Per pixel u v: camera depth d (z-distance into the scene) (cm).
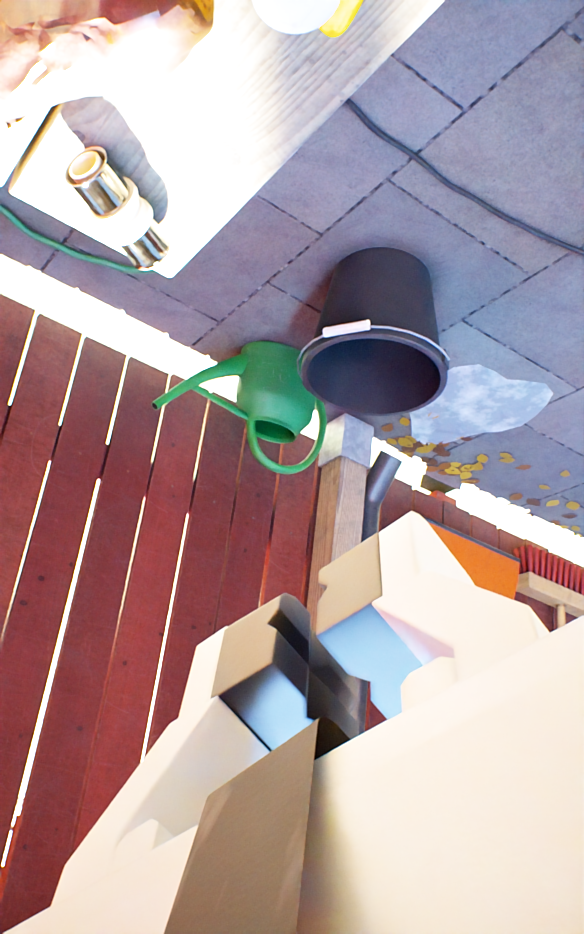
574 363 212.2
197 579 212.0
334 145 163.4
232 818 6.7
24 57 41.1
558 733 5.5
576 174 162.9
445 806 5.6
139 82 41.7
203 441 226.3
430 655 9.4
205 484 222.0
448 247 182.9
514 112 152.9
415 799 5.8
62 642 189.1
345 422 242.6
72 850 176.9
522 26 139.2
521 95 149.9
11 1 40.4
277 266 194.1
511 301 195.3
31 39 40.4
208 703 10.7
